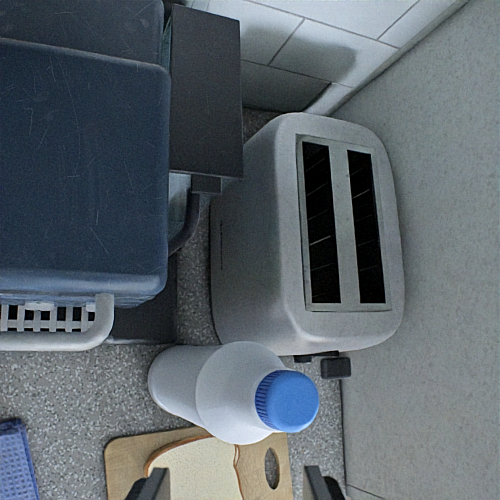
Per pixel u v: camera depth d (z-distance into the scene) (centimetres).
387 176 49.8
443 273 47.7
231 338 52.1
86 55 27.9
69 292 25.3
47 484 45.1
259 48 53.9
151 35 34.6
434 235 49.3
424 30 51.1
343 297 43.5
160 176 28.2
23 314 43.5
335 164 46.9
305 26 50.1
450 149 47.7
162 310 51.6
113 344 49.1
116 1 34.0
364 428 57.8
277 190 43.4
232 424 33.4
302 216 43.7
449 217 47.4
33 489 43.1
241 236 48.8
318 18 48.8
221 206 55.2
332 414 61.4
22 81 25.7
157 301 51.6
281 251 42.0
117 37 33.3
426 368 48.8
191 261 58.0
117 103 27.9
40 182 24.9
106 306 25.9
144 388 51.9
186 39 35.3
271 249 42.8
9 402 45.6
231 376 33.6
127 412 50.5
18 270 23.4
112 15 33.6
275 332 42.7
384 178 49.5
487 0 43.4
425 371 48.9
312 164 50.0
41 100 25.9
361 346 45.4
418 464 48.3
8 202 23.9
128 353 52.1
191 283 57.3
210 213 58.8
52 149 25.6
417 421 49.2
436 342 47.8
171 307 52.2
